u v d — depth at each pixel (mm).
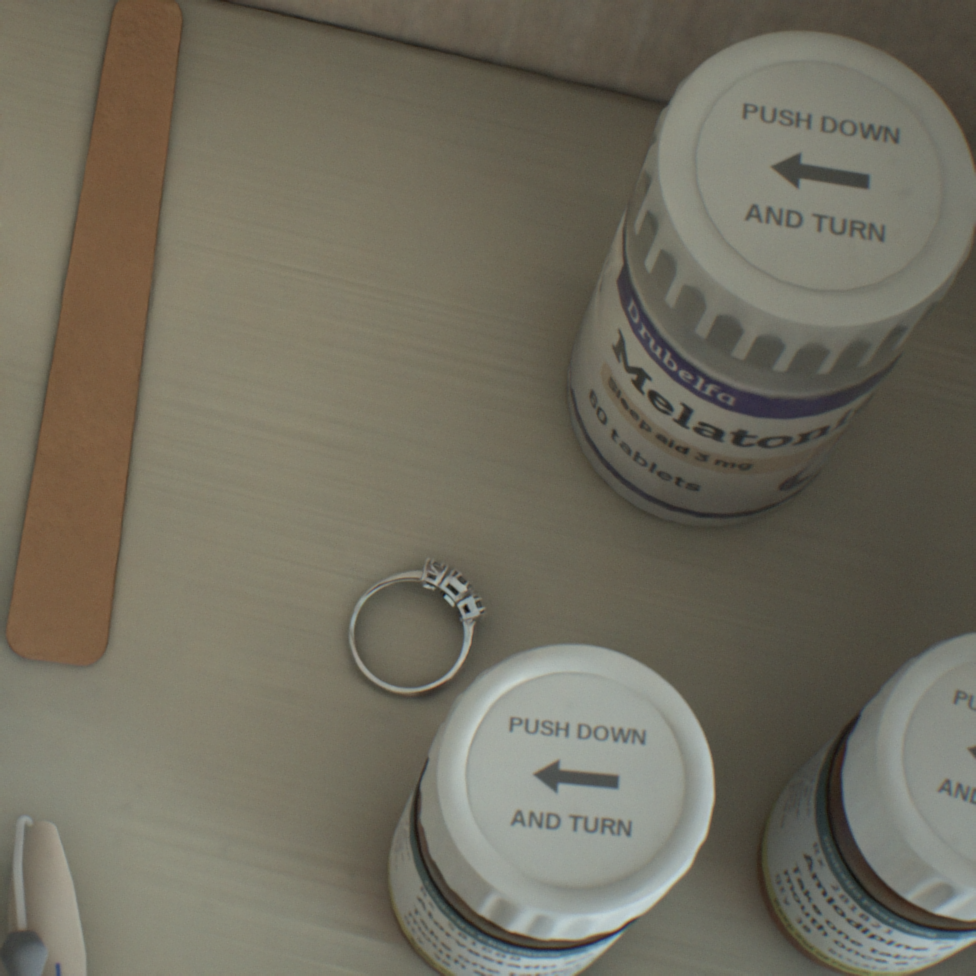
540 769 322
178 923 384
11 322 425
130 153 435
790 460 380
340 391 420
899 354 370
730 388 356
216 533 410
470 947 348
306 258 429
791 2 406
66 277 426
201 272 428
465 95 442
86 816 391
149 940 383
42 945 365
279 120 440
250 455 415
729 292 335
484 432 417
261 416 418
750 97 346
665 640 402
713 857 388
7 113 441
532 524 410
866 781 325
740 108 345
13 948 364
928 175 341
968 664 327
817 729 396
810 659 401
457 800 320
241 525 410
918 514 410
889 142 343
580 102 441
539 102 441
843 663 400
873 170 342
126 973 381
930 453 415
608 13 424
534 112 440
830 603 404
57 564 406
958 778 320
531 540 409
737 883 386
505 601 405
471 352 422
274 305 426
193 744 396
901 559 407
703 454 379
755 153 343
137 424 417
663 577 406
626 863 317
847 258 336
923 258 336
